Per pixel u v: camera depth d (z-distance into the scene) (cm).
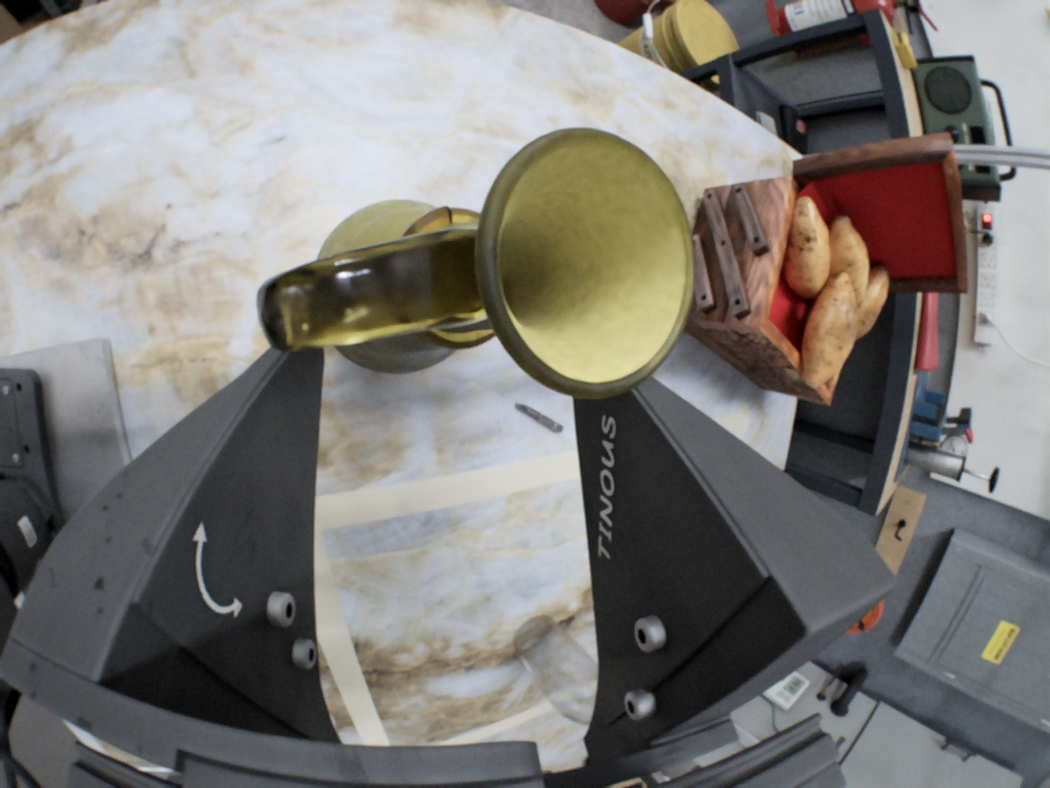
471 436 30.0
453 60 22.7
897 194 24.0
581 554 38.6
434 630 32.1
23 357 11.9
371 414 26.0
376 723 31.1
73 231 13.1
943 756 38.0
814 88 75.4
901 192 23.5
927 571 65.3
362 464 26.3
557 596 38.4
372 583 28.4
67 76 8.9
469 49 22.9
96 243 14.4
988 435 52.0
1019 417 44.6
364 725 30.5
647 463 6.3
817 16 55.6
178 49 13.3
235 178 18.3
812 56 71.7
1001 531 47.8
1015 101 27.2
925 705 55.7
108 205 14.2
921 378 55.0
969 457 56.5
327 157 20.8
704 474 5.1
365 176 22.3
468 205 26.0
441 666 33.4
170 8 11.6
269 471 5.8
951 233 23.4
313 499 7.8
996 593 41.8
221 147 17.3
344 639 27.9
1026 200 34.6
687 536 5.2
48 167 10.6
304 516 7.3
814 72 73.3
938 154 16.6
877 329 77.9
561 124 27.8
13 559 8.6
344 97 20.1
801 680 81.2
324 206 21.6
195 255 18.2
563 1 93.3
